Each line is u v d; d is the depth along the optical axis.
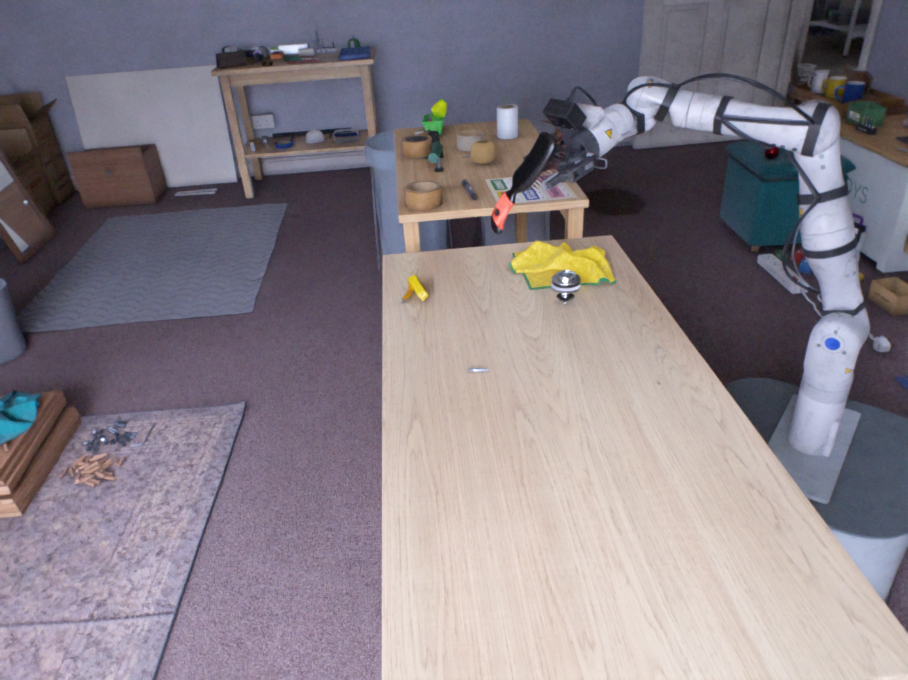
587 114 1.295
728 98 1.310
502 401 1.207
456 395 1.231
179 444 2.175
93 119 4.299
